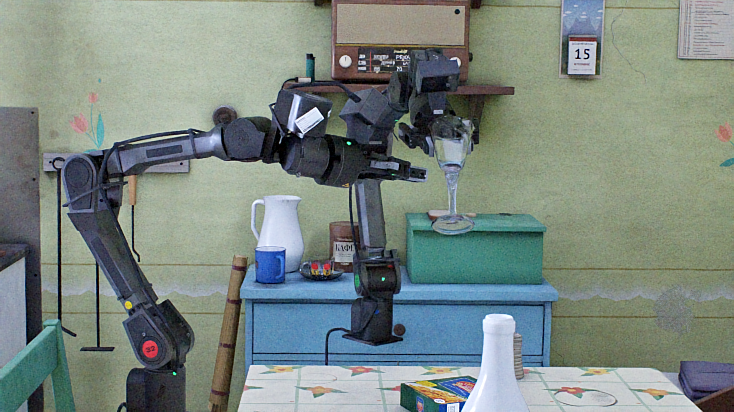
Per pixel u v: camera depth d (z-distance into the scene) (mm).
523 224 3020
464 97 3236
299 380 2036
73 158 1754
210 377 3309
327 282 3005
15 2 3167
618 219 3291
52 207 3237
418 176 1753
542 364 2966
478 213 3276
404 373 2093
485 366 1248
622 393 1986
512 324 1241
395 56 3014
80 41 3185
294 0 3190
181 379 1776
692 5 3219
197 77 3207
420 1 3003
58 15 3175
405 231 3276
